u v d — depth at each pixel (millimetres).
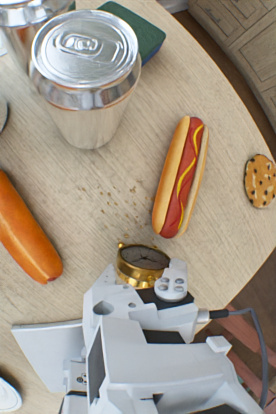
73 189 199
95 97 82
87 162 200
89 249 209
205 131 202
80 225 204
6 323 189
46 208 194
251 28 697
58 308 205
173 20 206
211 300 258
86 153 199
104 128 130
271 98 969
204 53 222
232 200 249
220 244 251
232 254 259
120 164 209
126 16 162
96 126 118
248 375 375
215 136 235
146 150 214
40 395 205
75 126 113
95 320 79
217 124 234
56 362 196
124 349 56
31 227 167
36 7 66
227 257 257
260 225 269
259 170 245
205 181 236
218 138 236
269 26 608
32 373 200
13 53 99
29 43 90
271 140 1189
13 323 191
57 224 198
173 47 210
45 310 201
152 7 197
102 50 75
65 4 75
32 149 185
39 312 199
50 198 194
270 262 1294
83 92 77
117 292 106
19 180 184
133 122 208
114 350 54
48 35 67
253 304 1301
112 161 206
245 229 261
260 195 247
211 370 52
